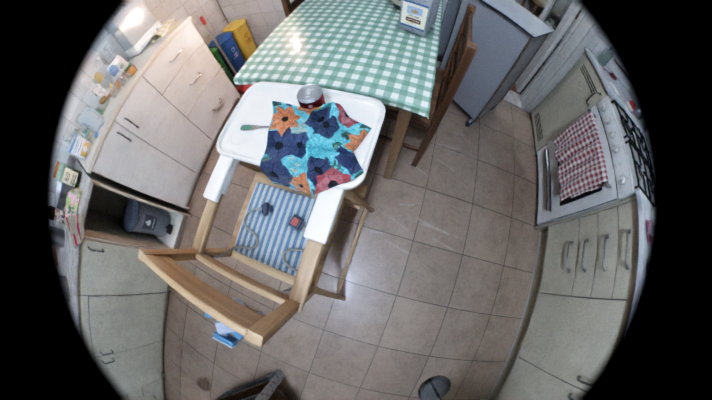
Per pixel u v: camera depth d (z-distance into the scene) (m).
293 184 0.547
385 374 1.004
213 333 1.031
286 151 0.543
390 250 1.198
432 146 1.347
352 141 0.533
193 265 1.218
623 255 0.372
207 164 1.407
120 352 0.559
